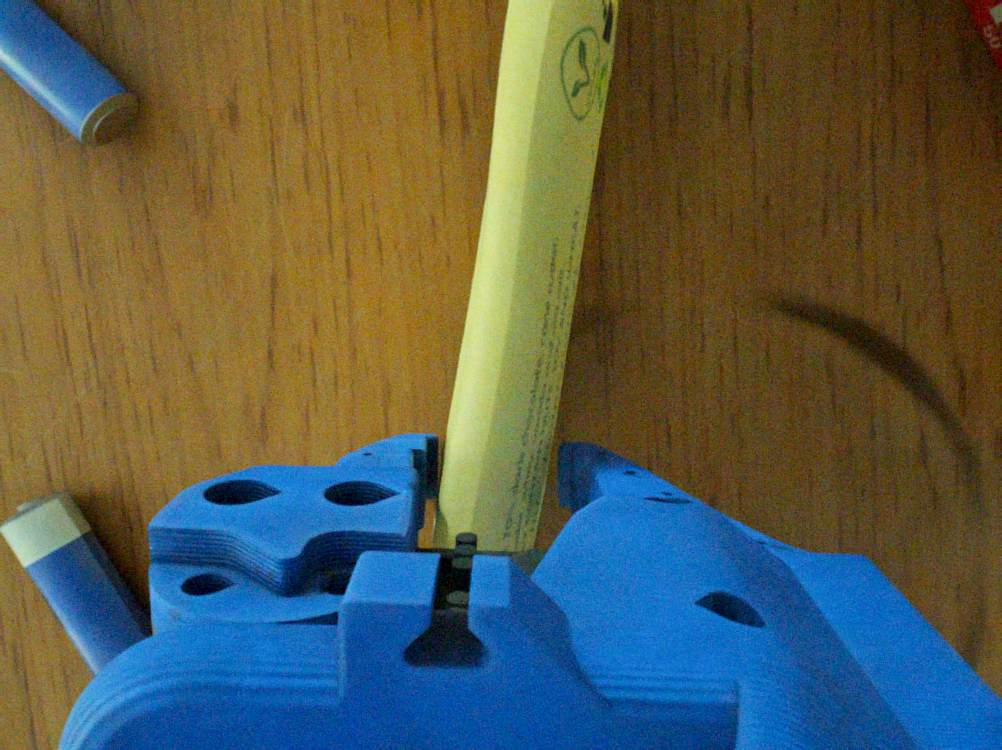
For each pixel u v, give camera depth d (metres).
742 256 0.170
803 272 0.170
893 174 0.168
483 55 0.167
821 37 0.165
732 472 0.176
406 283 0.173
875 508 0.176
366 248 0.172
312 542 0.059
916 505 0.176
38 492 0.180
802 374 0.173
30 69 0.155
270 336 0.175
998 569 0.177
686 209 0.169
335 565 0.061
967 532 0.176
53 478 0.180
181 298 0.174
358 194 0.171
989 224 0.168
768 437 0.175
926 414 0.173
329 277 0.173
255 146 0.170
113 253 0.173
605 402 0.175
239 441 0.178
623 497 0.073
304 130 0.169
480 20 0.166
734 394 0.174
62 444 0.179
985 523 0.176
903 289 0.170
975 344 0.171
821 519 0.176
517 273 0.112
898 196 0.168
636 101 0.167
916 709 0.055
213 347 0.175
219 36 0.168
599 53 0.119
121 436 0.178
